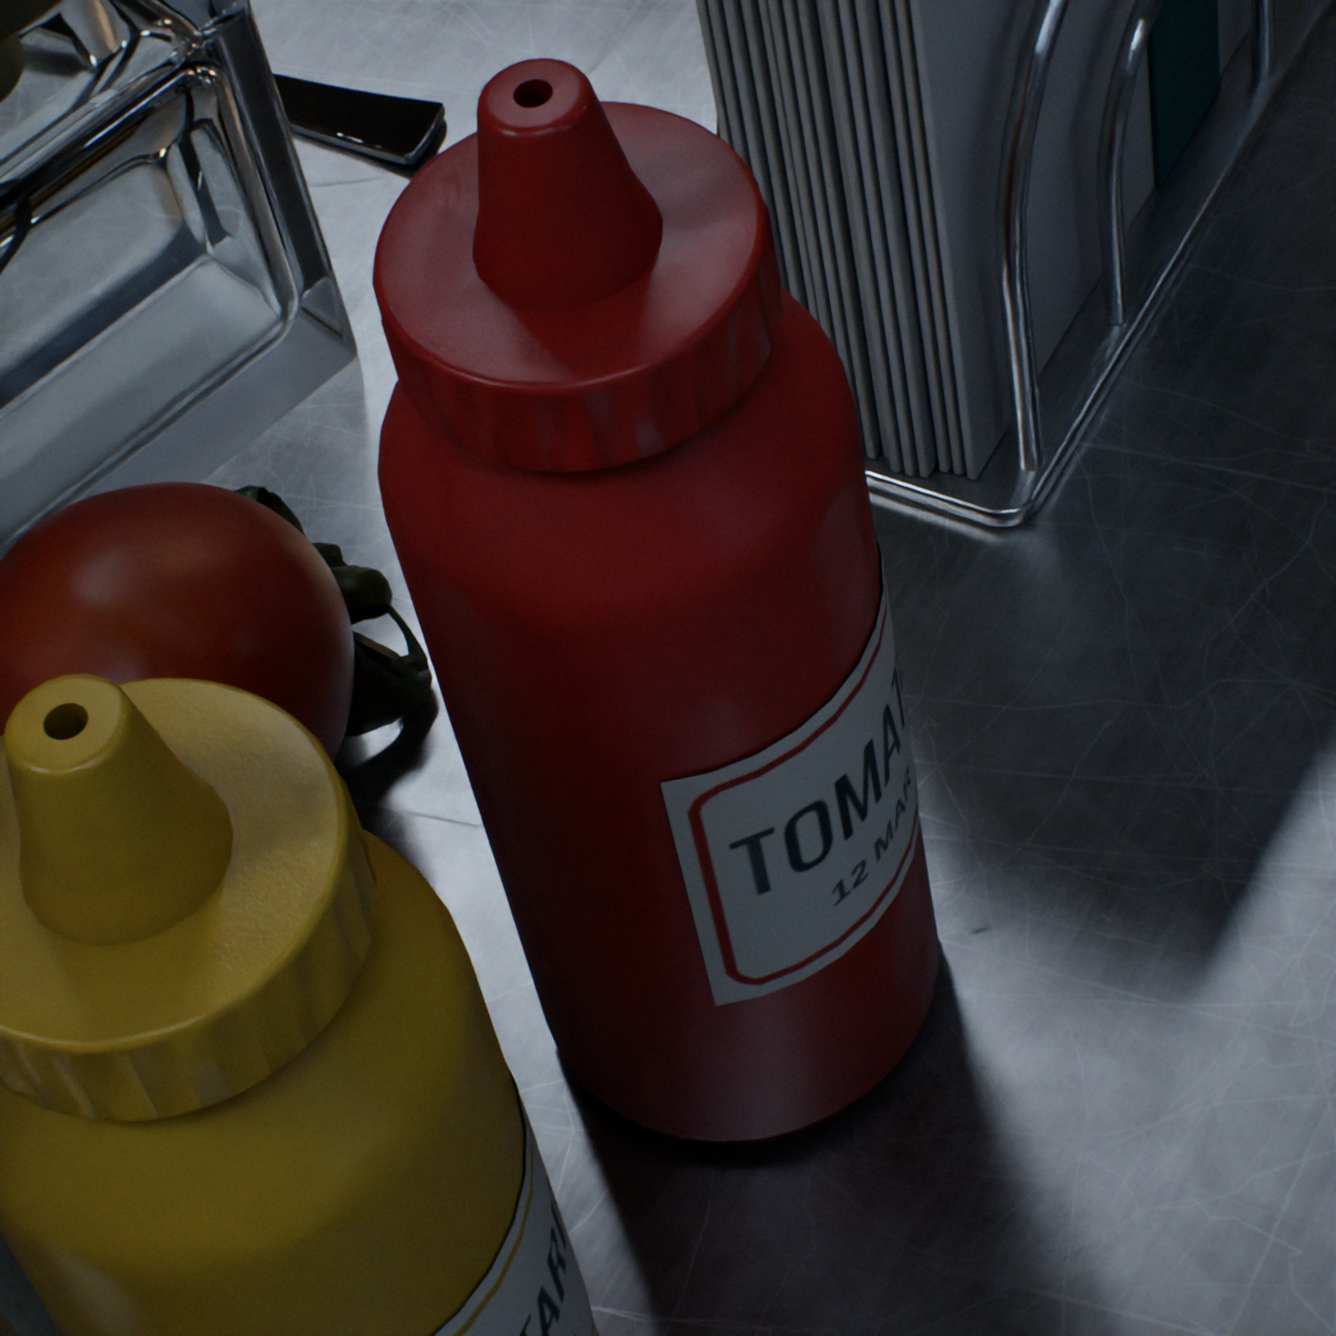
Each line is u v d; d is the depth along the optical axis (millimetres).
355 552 585
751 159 531
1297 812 527
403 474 422
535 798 447
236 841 359
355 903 360
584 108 385
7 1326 428
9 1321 431
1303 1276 482
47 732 344
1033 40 516
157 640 495
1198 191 600
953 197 524
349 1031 368
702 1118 498
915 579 564
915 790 483
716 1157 507
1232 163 603
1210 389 579
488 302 400
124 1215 367
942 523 570
